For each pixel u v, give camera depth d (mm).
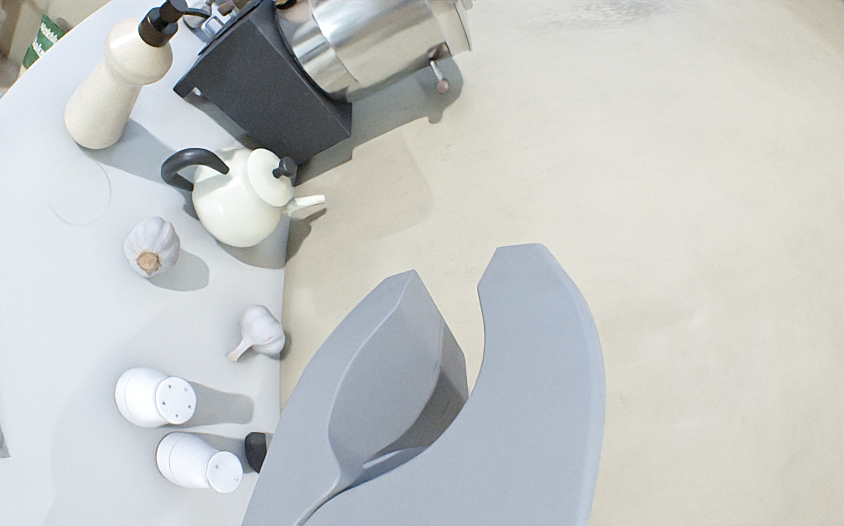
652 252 248
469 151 396
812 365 117
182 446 183
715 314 197
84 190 193
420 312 111
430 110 466
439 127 440
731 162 233
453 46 356
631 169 290
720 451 144
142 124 267
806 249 156
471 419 51
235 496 235
